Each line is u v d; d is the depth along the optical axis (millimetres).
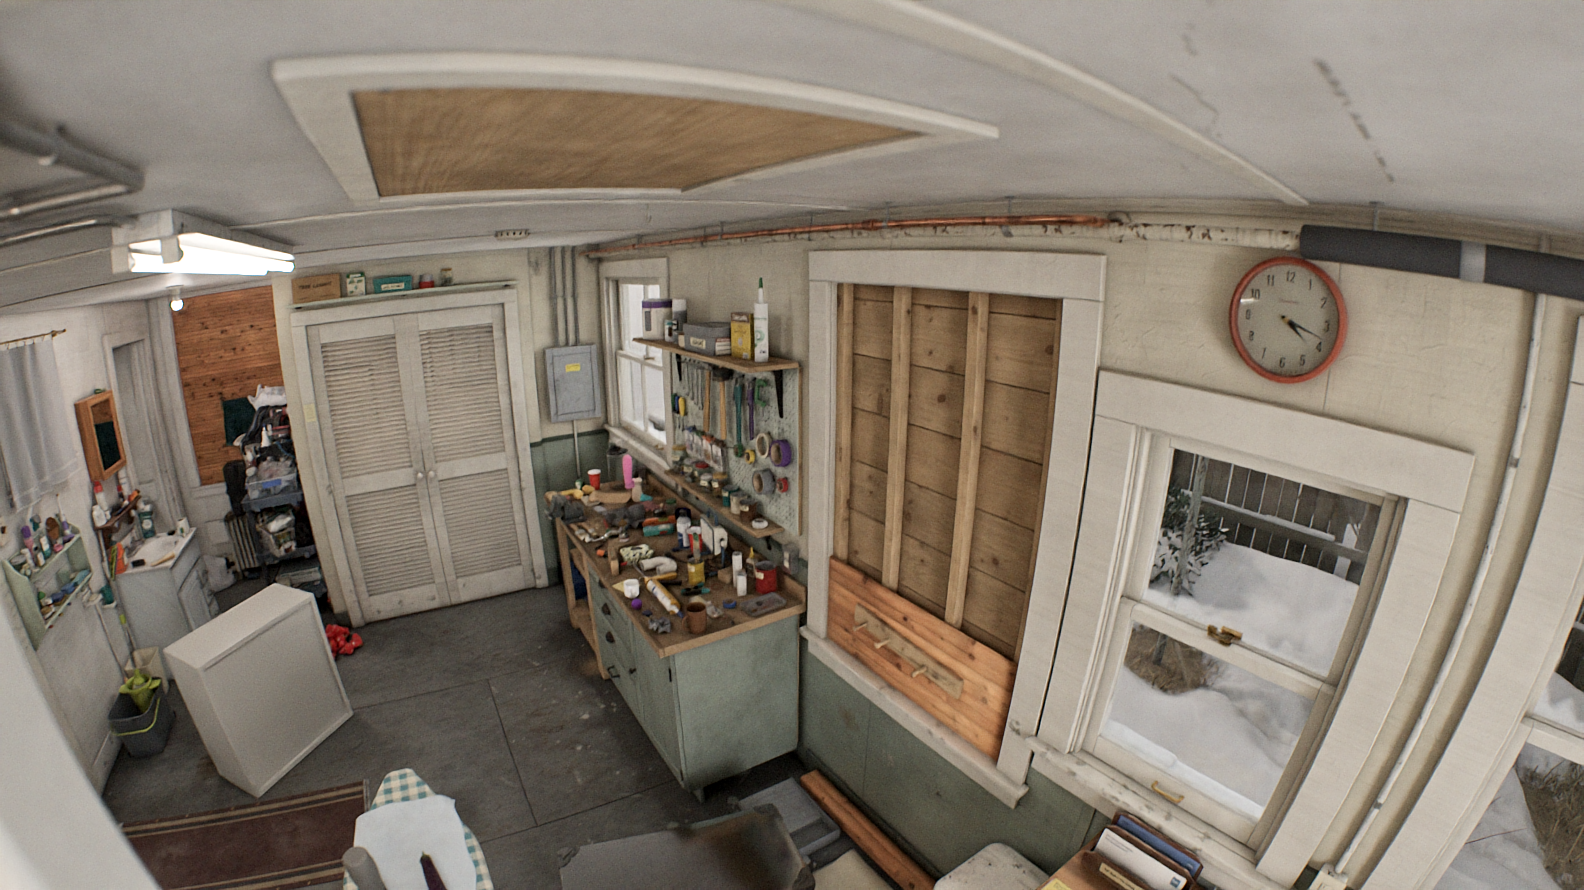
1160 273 1149
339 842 2050
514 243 3219
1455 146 355
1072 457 1392
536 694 3236
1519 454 587
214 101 339
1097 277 1260
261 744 2260
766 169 988
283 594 2639
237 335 4005
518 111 542
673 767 2540
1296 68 319
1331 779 876
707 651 2364
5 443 1630
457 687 3231
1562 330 507
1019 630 1642
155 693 2336
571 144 730
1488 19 159
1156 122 521
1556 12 120
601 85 459
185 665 1991
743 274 2586
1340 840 854
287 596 2625
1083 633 1414
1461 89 247
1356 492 911
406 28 312
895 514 2046
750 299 2568
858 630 2269
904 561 2090
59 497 2131
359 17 279
